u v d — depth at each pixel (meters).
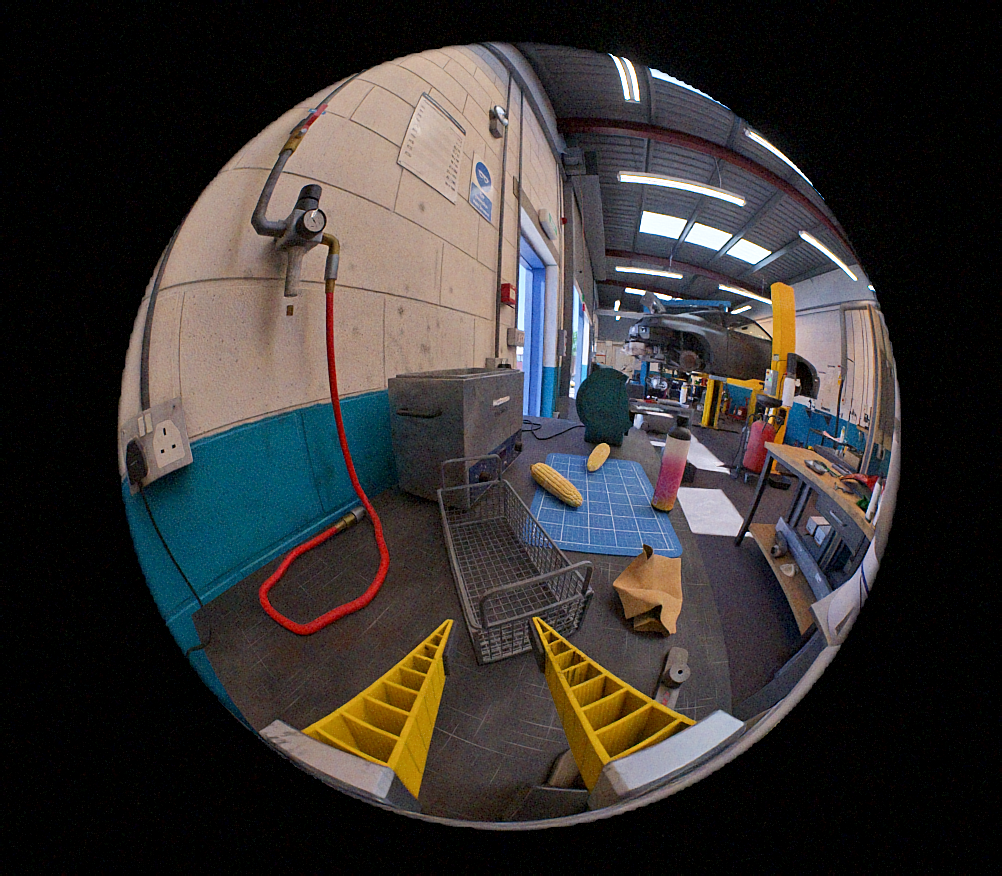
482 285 0.906
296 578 0.262
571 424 1.200
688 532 0.411
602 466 0.725
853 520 0.304
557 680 0.051
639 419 2.587
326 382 0.406
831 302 1.693
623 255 5.758
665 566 0.308
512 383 0.622
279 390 0.313
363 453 0.521
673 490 0.459
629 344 3.896
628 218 4.140
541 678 0.188
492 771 0.082
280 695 0.088
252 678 0.082
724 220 2.650
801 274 2.422
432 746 0.102
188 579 0.114
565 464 0.737
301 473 0.372
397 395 0.467
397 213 0.439
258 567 0.265
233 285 0.180
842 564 0.488
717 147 0.904
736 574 1.127
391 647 0.207
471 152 0.581
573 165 1.821
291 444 0.348
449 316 0.751
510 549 0.399
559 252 2.146
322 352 0.383
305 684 0.121
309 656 0.158
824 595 0.412
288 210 0.205
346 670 0.161
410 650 0.209
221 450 0.218
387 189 0.377
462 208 0.660
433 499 0.504
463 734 0.121
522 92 0.642
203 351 0.164
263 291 0.235
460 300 0.789
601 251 4.171
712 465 2.949
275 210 0.182
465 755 0.098
